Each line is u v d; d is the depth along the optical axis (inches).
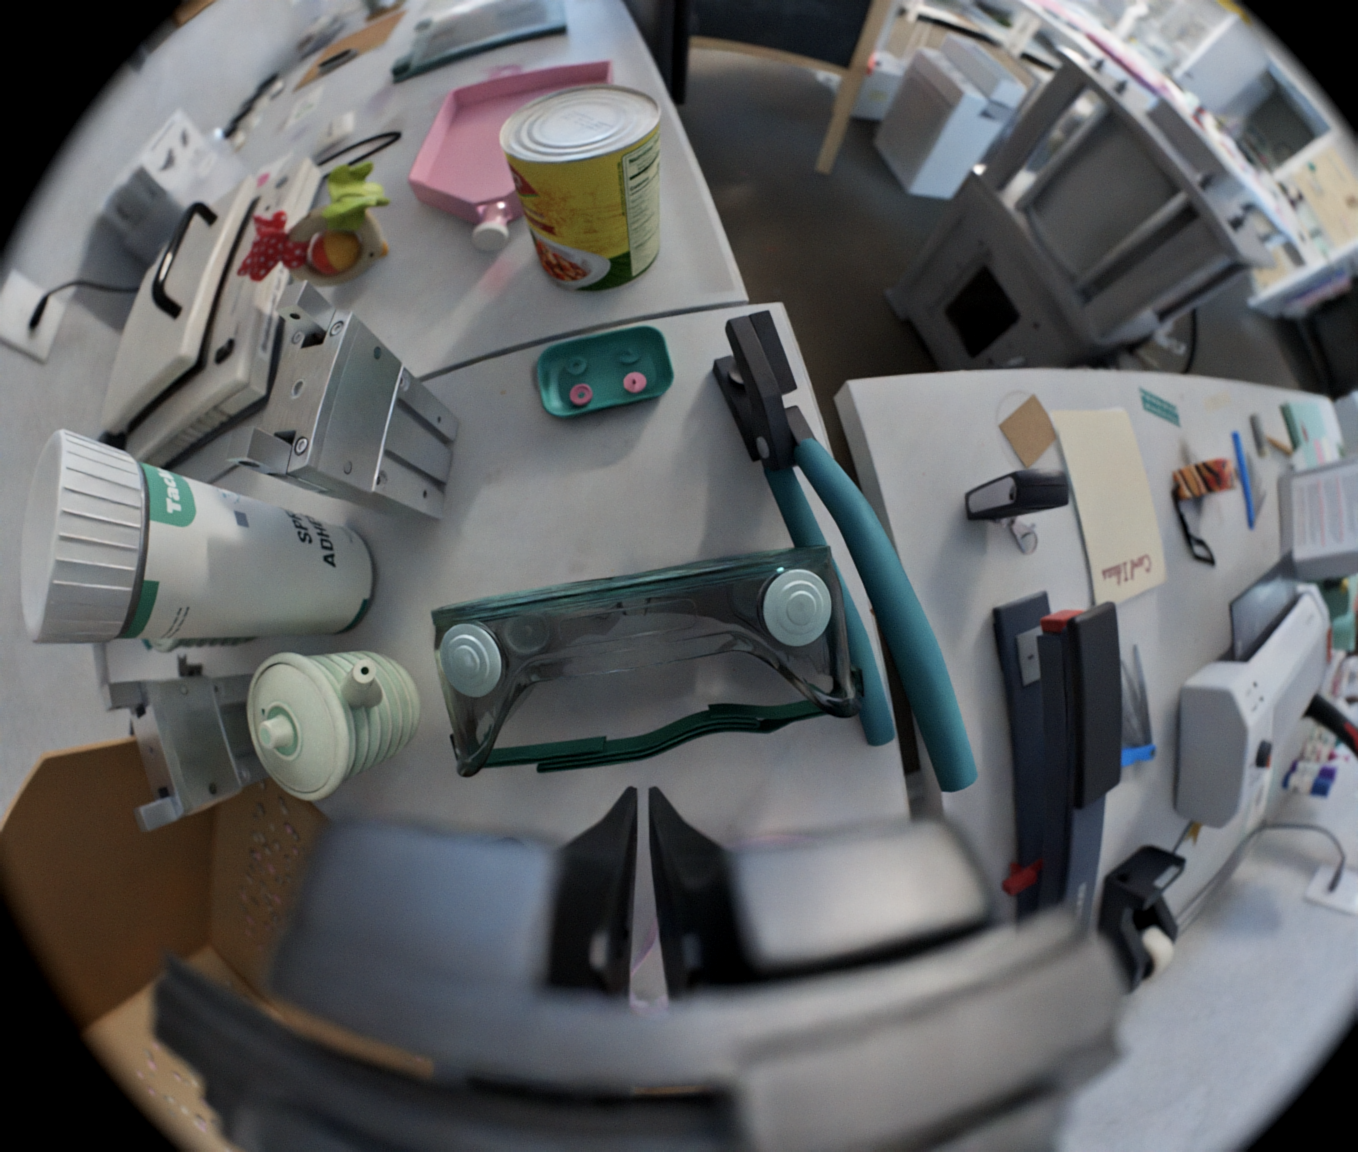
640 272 9.48
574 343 9.02
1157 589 10.41
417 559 8.83
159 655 7.71
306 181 7.88
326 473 5.11
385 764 8.41
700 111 44.02
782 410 7.67
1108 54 15.63
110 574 2.25
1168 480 10.80
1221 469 8.86
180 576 3.50
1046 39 67.07
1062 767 7.89
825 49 28.20
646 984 8.47
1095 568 10.06
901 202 44.92
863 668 8.57
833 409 41.49
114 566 2.30
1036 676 9.27
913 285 38.53
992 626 9.75
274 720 5.02
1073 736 7.53
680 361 9.60
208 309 6.29
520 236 9.56
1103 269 20.41
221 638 6.69
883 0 20.11
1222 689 8.21
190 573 3.68
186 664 7.36
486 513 9.03
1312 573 9.77
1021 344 30.22
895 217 44.53
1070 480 10.20
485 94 9.53
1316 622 8.29
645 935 8.60
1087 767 7.13
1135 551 10.29
